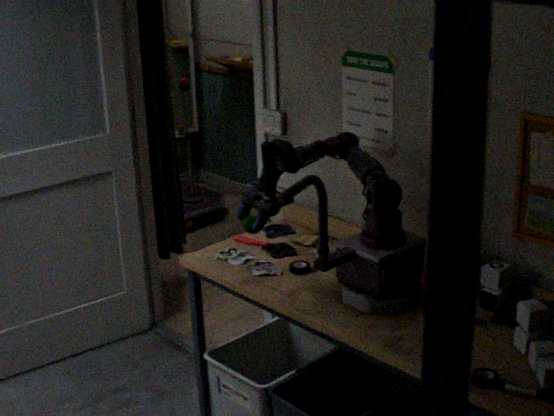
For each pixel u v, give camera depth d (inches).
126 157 142.65
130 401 133.14
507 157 86.61
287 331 119.57
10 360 139.46
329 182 108.45
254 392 103.00
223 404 109.64
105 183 142.17
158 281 156.66
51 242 138.90
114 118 139.14
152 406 131.67
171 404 132.12
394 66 94.68
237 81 213.31
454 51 17.63
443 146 18.59
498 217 89.61
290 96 109.52
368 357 84.76
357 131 102.01
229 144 223.12
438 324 20.18
